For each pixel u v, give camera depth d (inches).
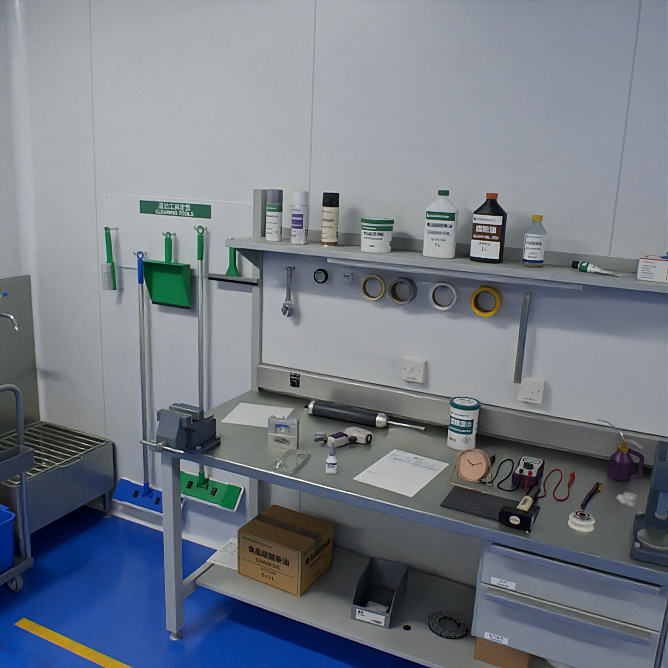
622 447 88.22
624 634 71.04
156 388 129.85
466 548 107.92
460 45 92.86
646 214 87.00
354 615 98.05
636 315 89.19
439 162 97.45
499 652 89.12
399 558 113.76
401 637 94.82
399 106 98.33
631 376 90.99
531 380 95.75
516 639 78.19
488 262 91.20
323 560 108.11
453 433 96.55
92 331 134.29
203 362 123.57
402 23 95.69
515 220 94.44
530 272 85.72
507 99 91.63
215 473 127.67
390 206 102.03
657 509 70.47
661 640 71.48
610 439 92.40
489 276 88.71
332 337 109.87
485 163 94.65
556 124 89.57
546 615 74.52
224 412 107.38
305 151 106.30
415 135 98.18
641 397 90.96
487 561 77.82
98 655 99.98
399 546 113.28
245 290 116.42
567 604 74.60
